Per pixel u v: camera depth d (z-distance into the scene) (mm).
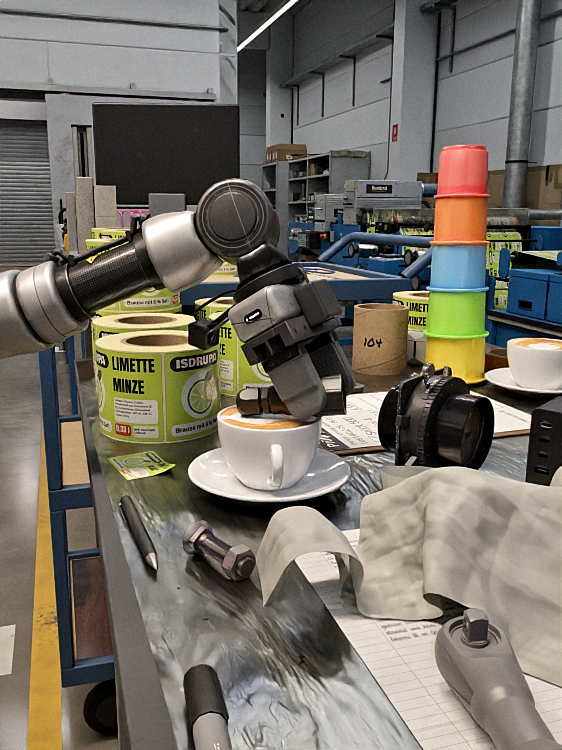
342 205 5470
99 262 641
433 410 643
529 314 3189
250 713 364
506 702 324
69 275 644
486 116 8062
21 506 2702
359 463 728
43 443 3434
